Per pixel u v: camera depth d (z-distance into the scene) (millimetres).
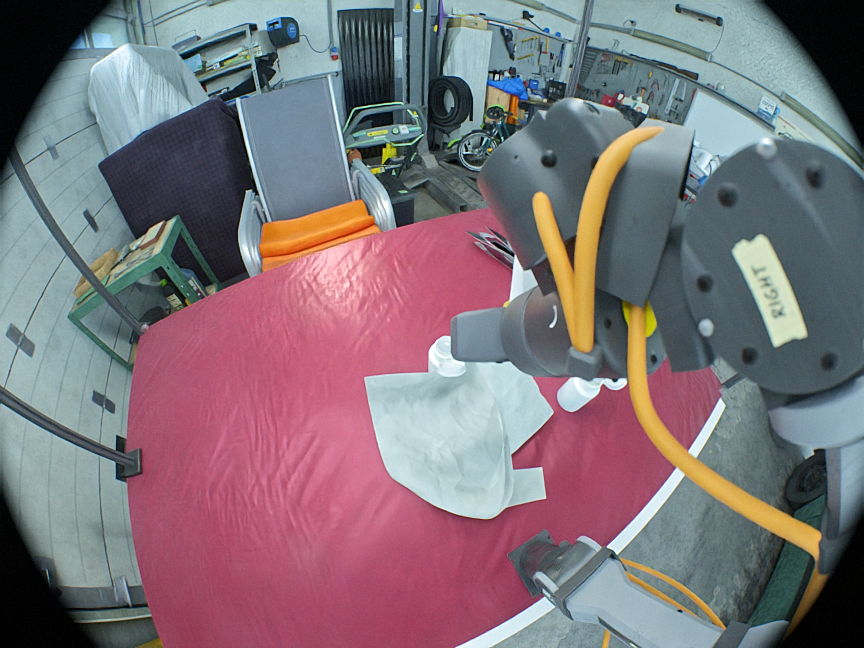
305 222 1096
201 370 494
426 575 322
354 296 634
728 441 1170
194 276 951
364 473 414
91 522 326
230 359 518
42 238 330
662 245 60
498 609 287
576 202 82
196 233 1269
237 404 461
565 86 3329
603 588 177
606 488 398
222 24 1113
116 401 737
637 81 2309
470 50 2152
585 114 63
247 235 875
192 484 353
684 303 61
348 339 564
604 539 344
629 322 83
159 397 441
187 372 487
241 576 277
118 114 614
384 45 2121
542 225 85
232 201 1283
